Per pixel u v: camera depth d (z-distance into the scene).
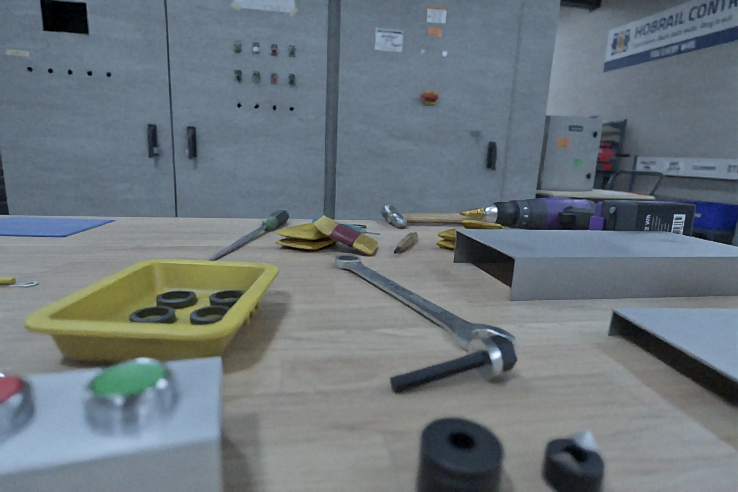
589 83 6.582
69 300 0.267
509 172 2.447
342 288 0.408
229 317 0.251
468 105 2.288
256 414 0.210
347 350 0.282
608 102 6.195
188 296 0.350
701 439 0.206
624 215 0.575
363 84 2.165
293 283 0.417
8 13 1.834
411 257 0.543
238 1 1.983
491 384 0.247
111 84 1.962
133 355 0.244
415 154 2.293
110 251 0.508
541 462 0.185
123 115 1.999
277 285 0.409
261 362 0.261
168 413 0.150
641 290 0.417
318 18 2.061
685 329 0.285
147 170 2.069
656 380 0.260
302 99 2.128
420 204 2.359
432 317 0.333
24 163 1.968
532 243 0.451
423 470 0.157
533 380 0.254
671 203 0.577
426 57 2.193
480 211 0.731
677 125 5.106
